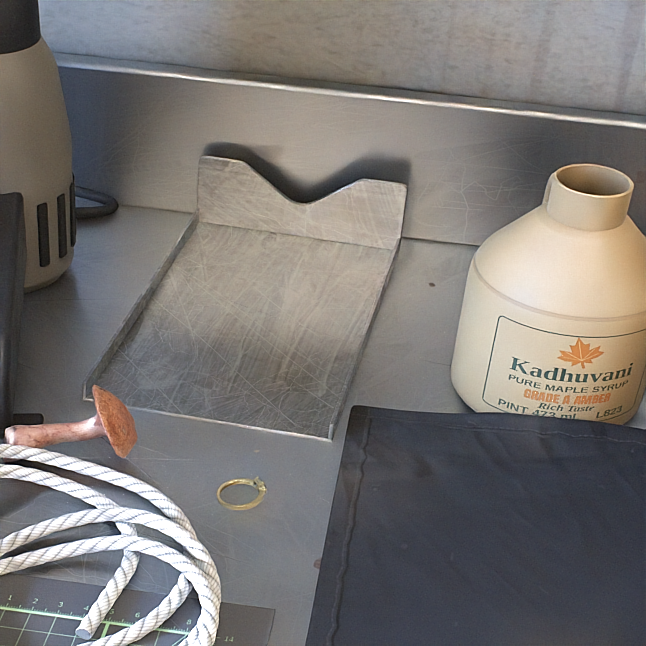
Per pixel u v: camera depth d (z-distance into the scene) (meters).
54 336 0.704
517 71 0.766
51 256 0.729
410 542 0.581
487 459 0.635
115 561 0.564
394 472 0.622
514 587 0.562
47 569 0.557
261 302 0.742
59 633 0.523
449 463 0.630
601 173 0.629
